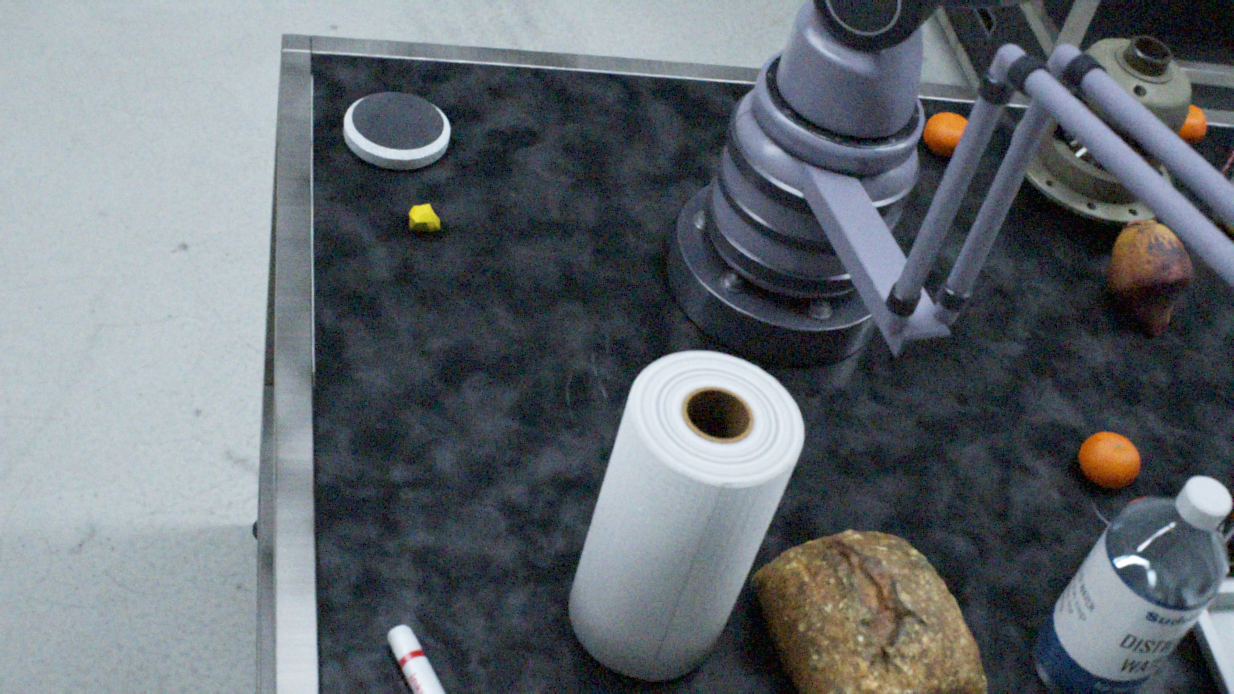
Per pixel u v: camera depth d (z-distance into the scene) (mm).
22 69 2691
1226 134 1797
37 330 2287
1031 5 2916
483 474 1220
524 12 3114
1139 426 1412
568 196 1472
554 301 1370
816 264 1316
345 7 3006
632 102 1596
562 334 1344
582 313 1367
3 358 2237
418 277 1357
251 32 2893
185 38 2841
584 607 1105
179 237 2482
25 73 2685
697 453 971
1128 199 1572
